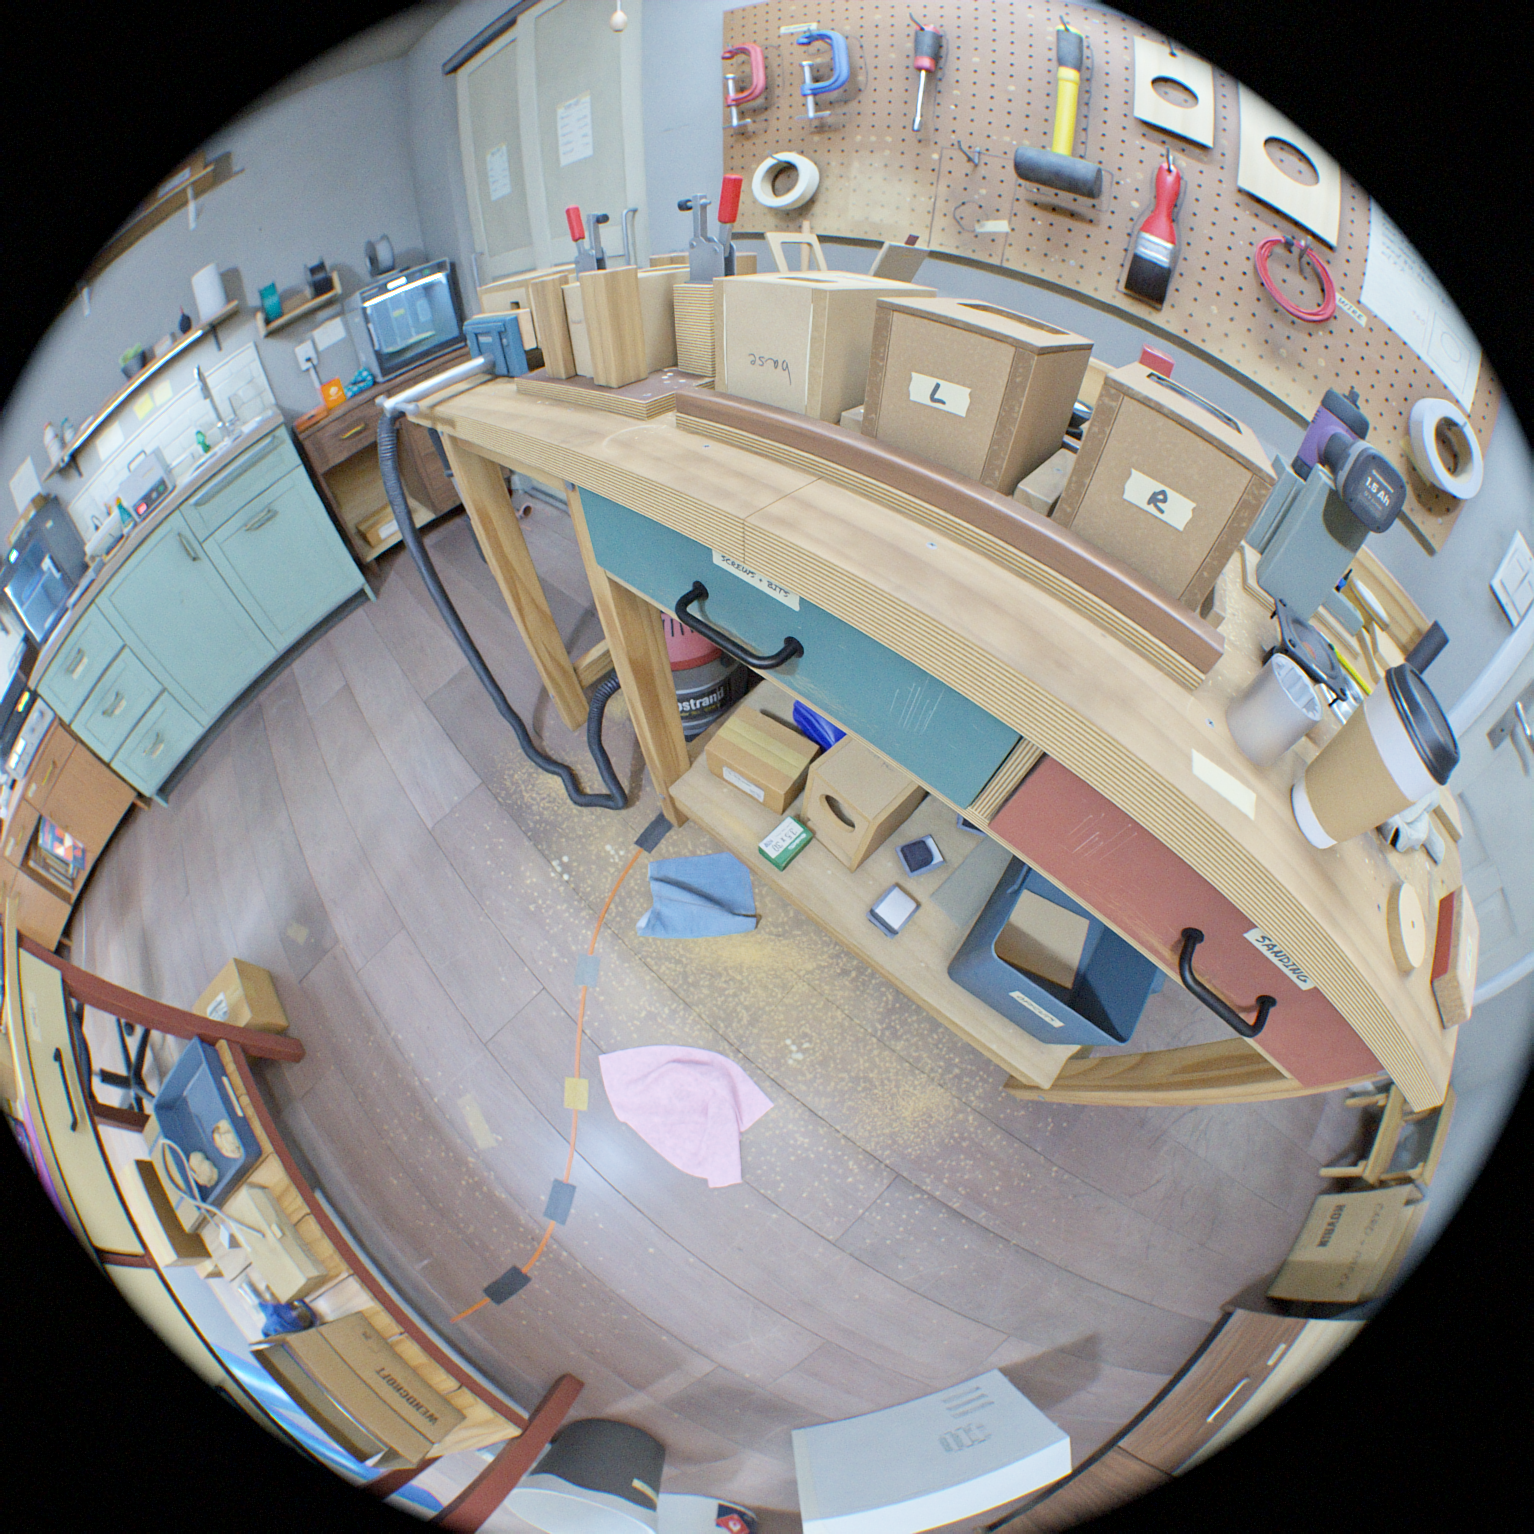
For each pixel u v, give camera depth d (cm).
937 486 26.0
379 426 54.4
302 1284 25.9
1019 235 36.3
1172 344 35.6
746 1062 87.0
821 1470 22.8
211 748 123.7
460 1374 28.8
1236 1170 59.1
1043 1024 64.1
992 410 22.2
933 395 23.8
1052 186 25.1
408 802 114.9
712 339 35.5
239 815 110.0
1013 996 63.3
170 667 93.4
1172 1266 48.9
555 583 158.7
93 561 58.4
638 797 116.9
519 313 40.5
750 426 31.7
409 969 92.7
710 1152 76.3
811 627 34.8
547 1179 71.9
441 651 143.2
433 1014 88.0
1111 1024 57.9
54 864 58.7
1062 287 40.2
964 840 91.5
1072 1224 62.9
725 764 91.6
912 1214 69.2
